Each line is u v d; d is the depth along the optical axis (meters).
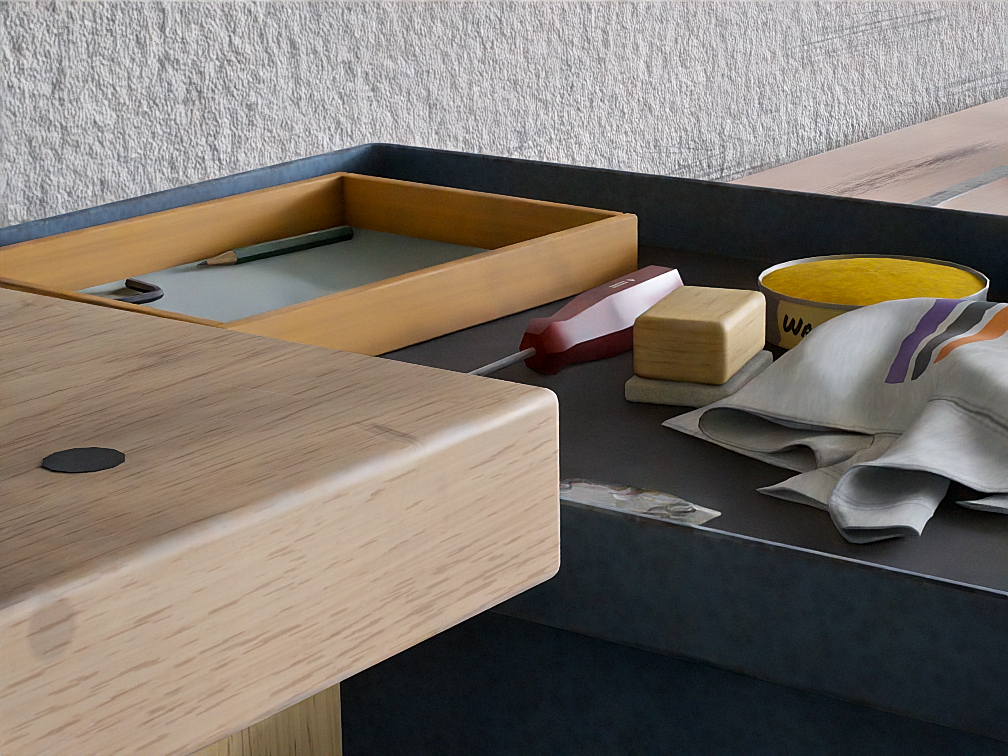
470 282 0.984
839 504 0.745
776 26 1.730
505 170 1.189
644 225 1.146
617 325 0.940
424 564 0.566
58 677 0.475
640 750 0.717
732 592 0.647
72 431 0.572
